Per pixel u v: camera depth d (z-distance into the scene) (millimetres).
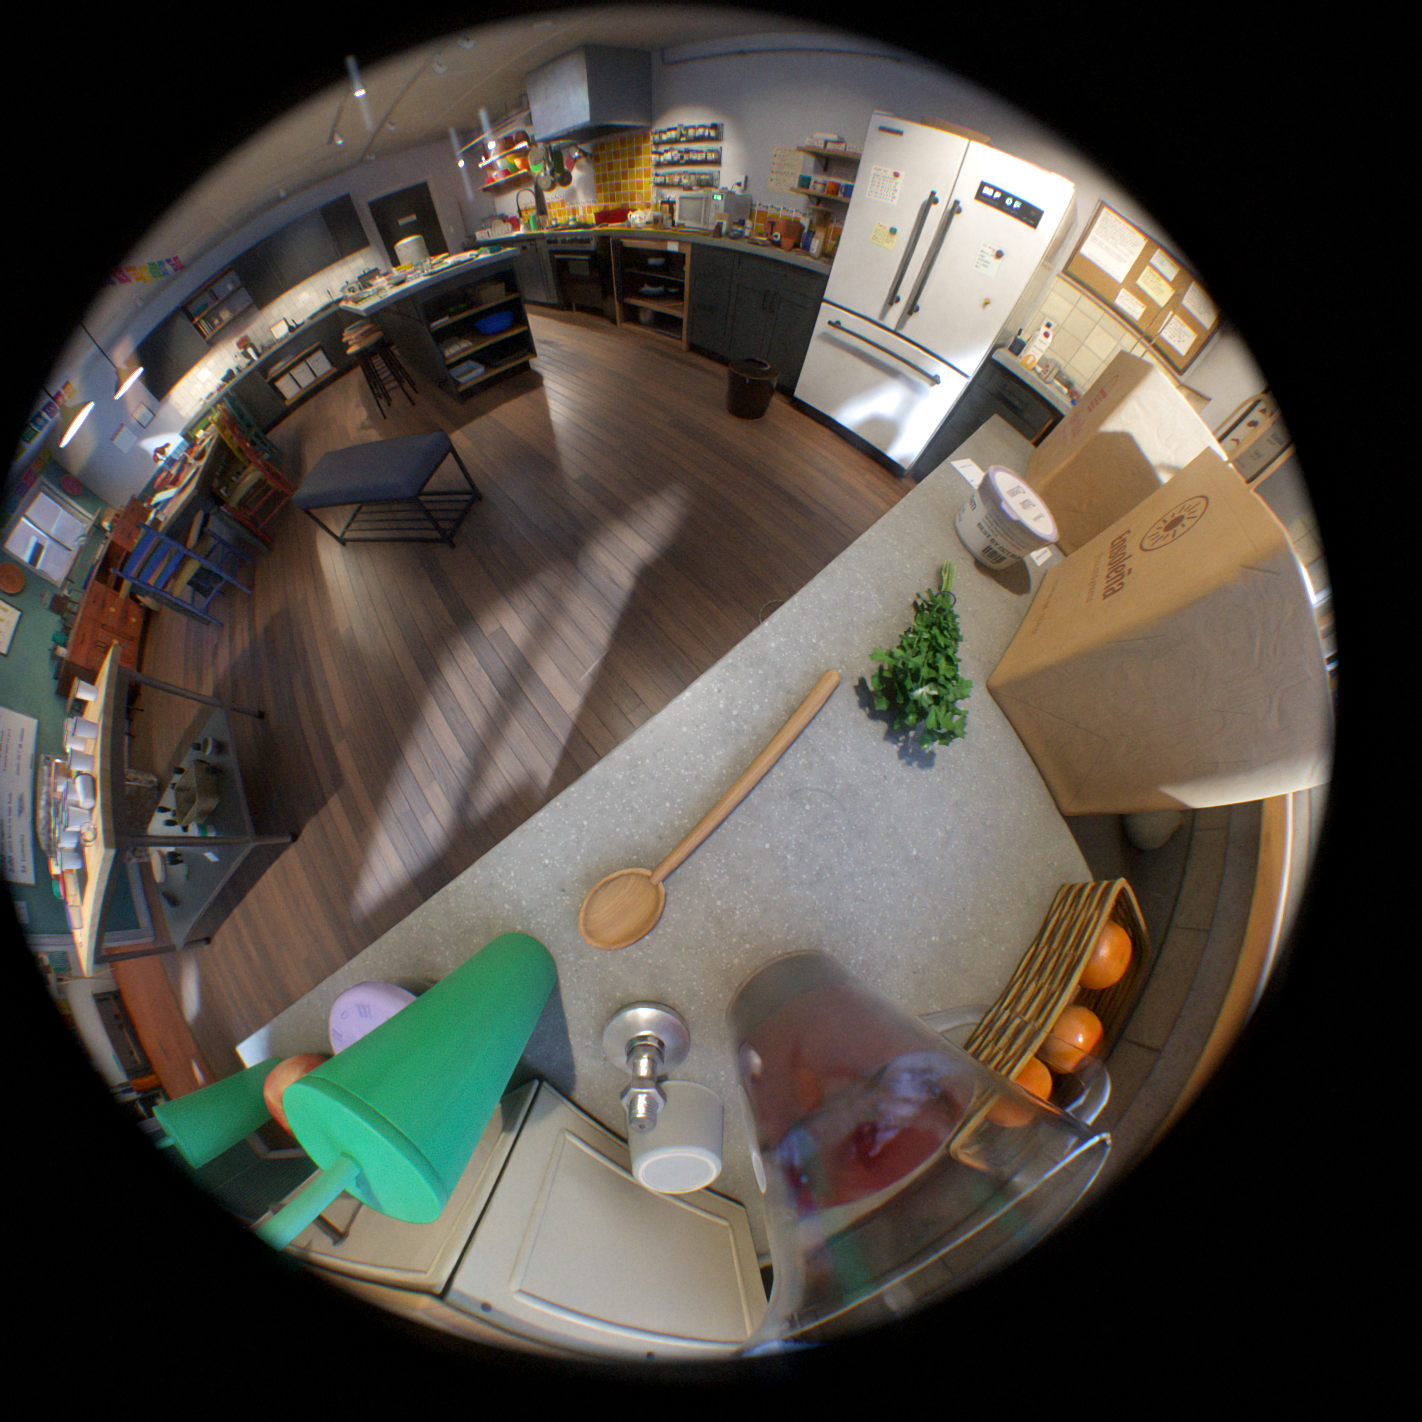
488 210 2001
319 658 1270
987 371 843
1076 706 168
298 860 975
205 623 1353
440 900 203
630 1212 74
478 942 195
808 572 1369
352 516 1486
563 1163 96
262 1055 119
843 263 858
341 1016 114
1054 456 278
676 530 1438
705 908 205
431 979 182
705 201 1076
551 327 2387
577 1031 175
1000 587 288
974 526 280
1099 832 195
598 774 234
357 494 1067
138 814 761
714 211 1121
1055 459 271
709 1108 139
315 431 2079
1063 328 538
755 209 1112
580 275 2017
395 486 1032
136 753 1054
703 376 1929
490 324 1557
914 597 280
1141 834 158
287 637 1316
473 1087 72
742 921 201
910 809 221
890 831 217
